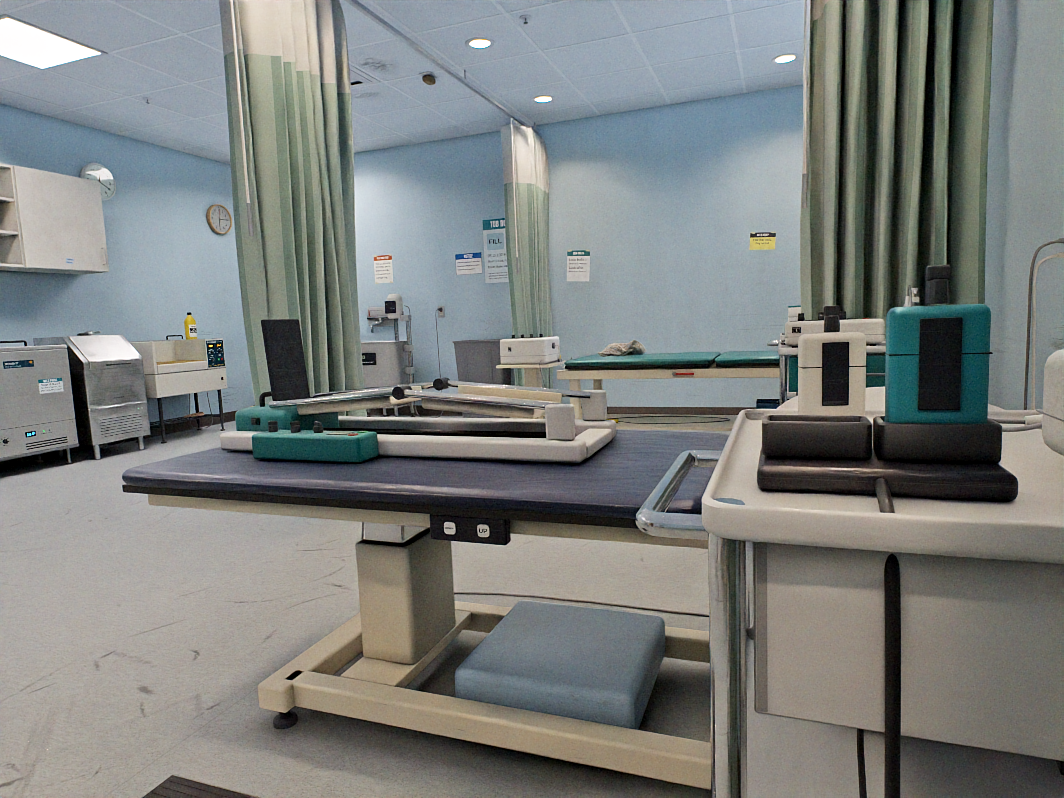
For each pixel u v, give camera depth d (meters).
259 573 2.567
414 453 1.508
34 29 3.839
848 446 0.456
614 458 1.430
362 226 6.921
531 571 2.469
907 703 0.386
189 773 1.410
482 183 6.401
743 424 0.712
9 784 1.399
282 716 1.566
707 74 5.039
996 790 0.527
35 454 4.751
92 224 5.340
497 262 6.438
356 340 3.446
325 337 3.104
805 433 0.464
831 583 0.393
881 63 2.518
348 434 1.489
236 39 2.771
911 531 0.356
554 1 3.785
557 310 6.287
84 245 5.279
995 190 2.622
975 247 2.479
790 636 0.404
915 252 2.493
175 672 1.837
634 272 5.992
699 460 0.710
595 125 5.960
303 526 3.160
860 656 0.392
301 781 1.370
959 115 2.489
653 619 1.657
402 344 6.517
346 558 2.694
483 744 1.466
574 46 4.419
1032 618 0.359
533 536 2.870
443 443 1.479
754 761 0.573
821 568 0.393
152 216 6.224
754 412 0.762
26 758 1.485
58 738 1.554
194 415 6.263
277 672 1.595
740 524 0.387
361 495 1.306
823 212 2.689
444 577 1.738
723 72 5.011
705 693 1.627
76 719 1.629
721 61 4.791
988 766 0.555
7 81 4.605
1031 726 0.365
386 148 6.718
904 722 0.387
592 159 6.005
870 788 0.535
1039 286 2.171
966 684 0.374
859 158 2.534
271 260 2.899
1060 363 0.477
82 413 5.076
